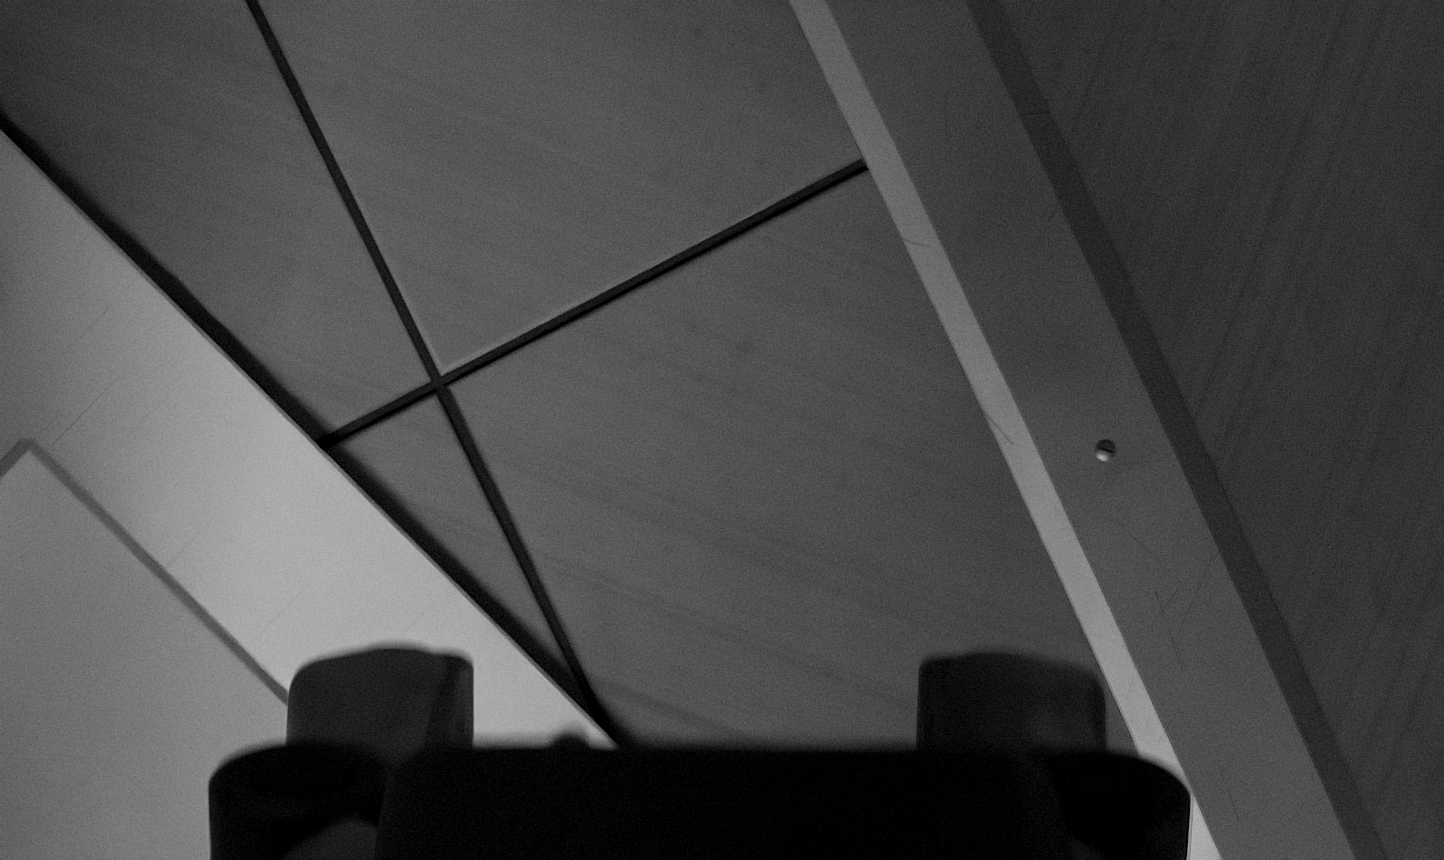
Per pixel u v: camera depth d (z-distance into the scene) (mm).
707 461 1413
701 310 1411
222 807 259
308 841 254
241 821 258
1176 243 1414
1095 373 1411
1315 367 1417
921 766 174
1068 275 1410
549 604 1416
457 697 277
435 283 1408
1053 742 261
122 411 1394
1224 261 1415
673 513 1413
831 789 172
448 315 1409
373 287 1408
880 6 1405
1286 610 1420
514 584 1413
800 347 1412
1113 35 1411
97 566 629
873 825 168
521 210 1408
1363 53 1413
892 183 1409
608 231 1409
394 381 1410
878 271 1412
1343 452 1418
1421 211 1416
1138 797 250
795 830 168
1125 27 1411
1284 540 1419
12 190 1391
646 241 1410
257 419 1396
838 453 1414
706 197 1410
